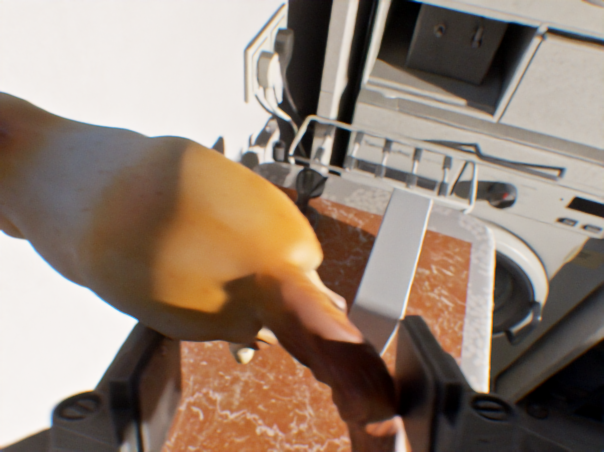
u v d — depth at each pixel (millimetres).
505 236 913
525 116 728
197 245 104
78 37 289
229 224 107
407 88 777
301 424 441
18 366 329
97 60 313
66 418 96
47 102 280
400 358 138
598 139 717
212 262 105
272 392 459
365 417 128
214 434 428
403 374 134
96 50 309
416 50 779
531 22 627
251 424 437
